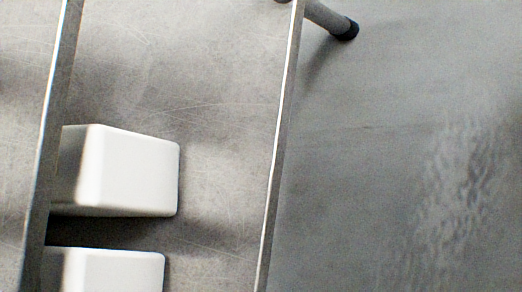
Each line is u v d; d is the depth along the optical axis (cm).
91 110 108.2
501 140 105.8
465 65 108.9
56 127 69.2
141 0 108.2
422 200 108.2
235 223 98.8
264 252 97.6
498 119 106.4
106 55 108.7
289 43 100.1
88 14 110.8
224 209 99.6
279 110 99.2
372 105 112.5
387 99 111.9
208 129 102.0
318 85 115.6
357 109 113.1
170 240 101.4
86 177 90.0
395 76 112.0
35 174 67.7
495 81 107.2
